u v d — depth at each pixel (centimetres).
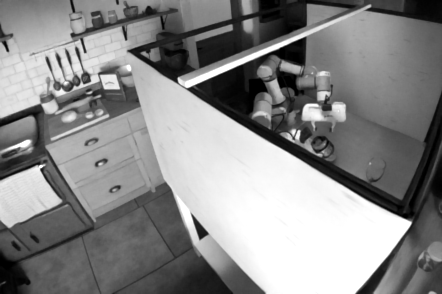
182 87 54.0
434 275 46.3
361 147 112.5
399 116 113.8
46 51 171.9
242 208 50.1
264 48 66.1
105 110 166.1
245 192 46.1
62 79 185.1
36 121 156.7
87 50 192.9
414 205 20.1
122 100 180.3
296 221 35.2
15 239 121.9
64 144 143.7
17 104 165.8
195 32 99.7
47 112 170.2
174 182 96.2
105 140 161.5
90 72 198.6
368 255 23.9
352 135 122.0
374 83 122.0
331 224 28.3
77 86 188.4
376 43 114.7
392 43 107.4
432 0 177.9
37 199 124.4
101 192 169.9
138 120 173.8
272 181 37.0
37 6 159.9
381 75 117.3
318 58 149.3
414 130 107.9
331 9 130.4
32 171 119.1
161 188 207.2
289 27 303.0
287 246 40.2
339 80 141.4
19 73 162.2
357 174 97.6
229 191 52.4
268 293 58.9
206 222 80.6
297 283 41.7
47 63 169.2
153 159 192.2
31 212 122.8
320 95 104.8
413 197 21.4
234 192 50.3
